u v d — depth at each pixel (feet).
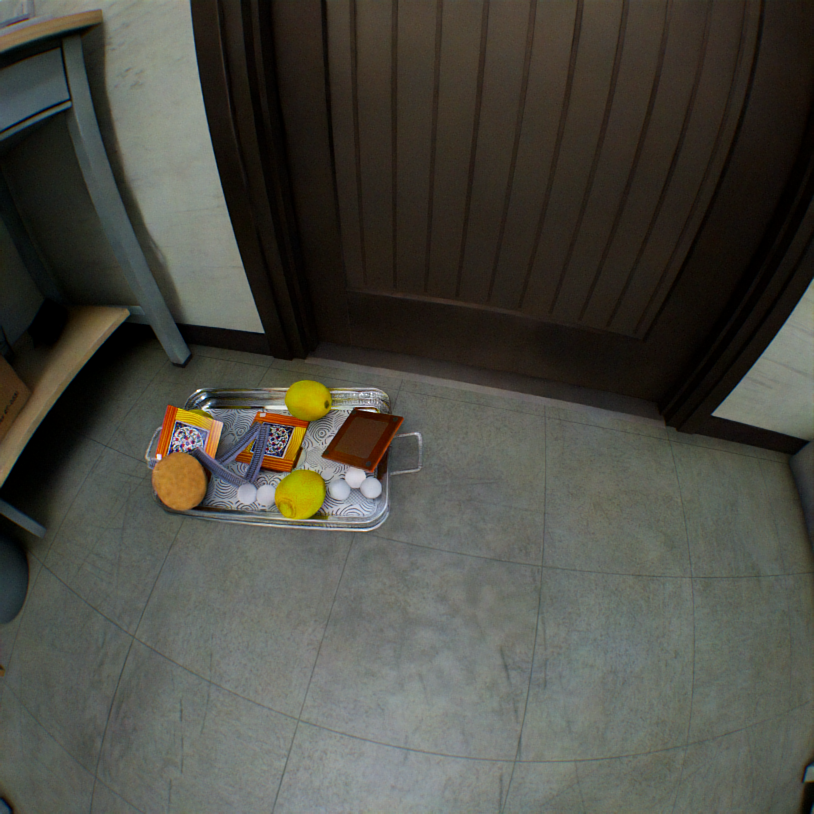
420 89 1.237
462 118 1.314
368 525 1.756
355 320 2.393
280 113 1.365
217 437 1.891
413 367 2.485
